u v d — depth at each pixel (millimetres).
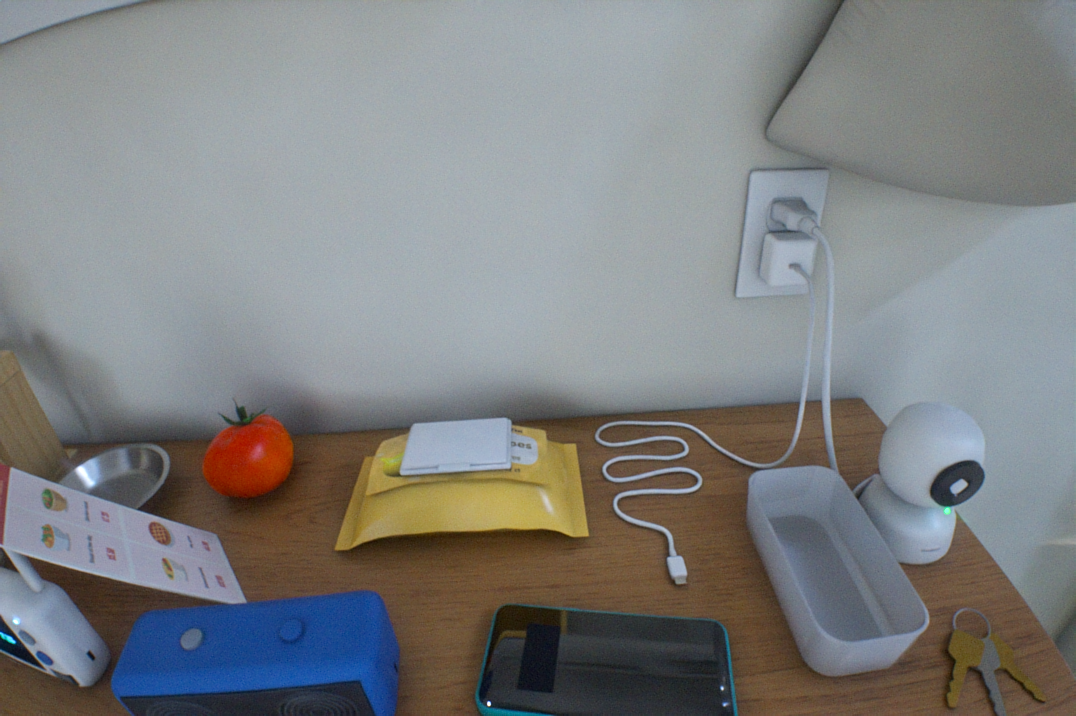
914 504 379
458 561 426
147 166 435
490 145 441
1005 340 549
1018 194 350
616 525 448
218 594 376
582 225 476
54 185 437
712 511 455
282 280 492
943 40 315
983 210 477
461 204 464
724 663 333
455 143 439
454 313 514
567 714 313
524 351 537
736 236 485
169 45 390
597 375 554
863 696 315
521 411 573
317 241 475
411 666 354
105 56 390
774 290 507
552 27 399
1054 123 292
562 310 516
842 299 520
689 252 492
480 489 431
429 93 420
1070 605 835
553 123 434
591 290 507
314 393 553
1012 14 281
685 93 425
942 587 373
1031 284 516
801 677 330
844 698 315
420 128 432
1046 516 700
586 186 460
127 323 507
